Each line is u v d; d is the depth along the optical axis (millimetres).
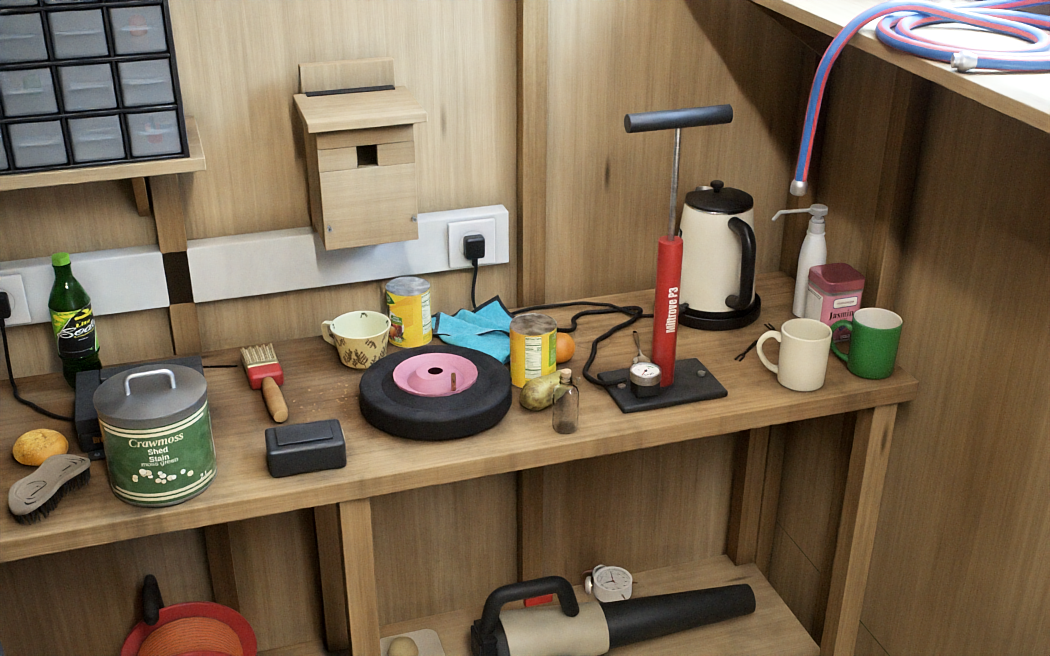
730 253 2059
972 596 1983
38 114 1635
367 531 1772
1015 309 1777
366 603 1834
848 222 2182
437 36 1954
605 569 2534
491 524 2456
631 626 2278
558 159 2123
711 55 2121
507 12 1972
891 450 2154
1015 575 1867
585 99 2085
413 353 1939
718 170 2234
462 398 1810
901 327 1921
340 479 1700
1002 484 1865
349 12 1893
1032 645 1852
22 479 1628
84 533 1606
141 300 1966
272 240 1987
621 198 2198
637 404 1860
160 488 1624
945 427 1987
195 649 2024
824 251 2093
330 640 2348
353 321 2012
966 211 1854
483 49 1988
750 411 1867
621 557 2609
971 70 1313
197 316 2010
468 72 1998
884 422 1993
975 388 1896
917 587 2137
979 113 1791
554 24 2006
